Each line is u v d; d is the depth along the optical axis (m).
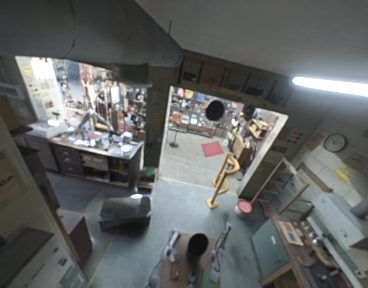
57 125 2.602
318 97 2.157
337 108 2.139
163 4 0.560
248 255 2.365
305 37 0.521
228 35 0.755
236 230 2.704
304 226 2.067
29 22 0.128
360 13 0.314
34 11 0.127
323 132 2.267
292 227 2.042
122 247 2.070
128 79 0.456
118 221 2.137
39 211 0.751
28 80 2.446
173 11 0.609
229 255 2.299
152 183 2.959
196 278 1.405
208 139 5.984
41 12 0.131
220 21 0.582
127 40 0.277
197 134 6.106
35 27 0.134
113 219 2.069
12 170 0.548
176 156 4.375
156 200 2.875
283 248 1.847
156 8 0.627
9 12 0.113
